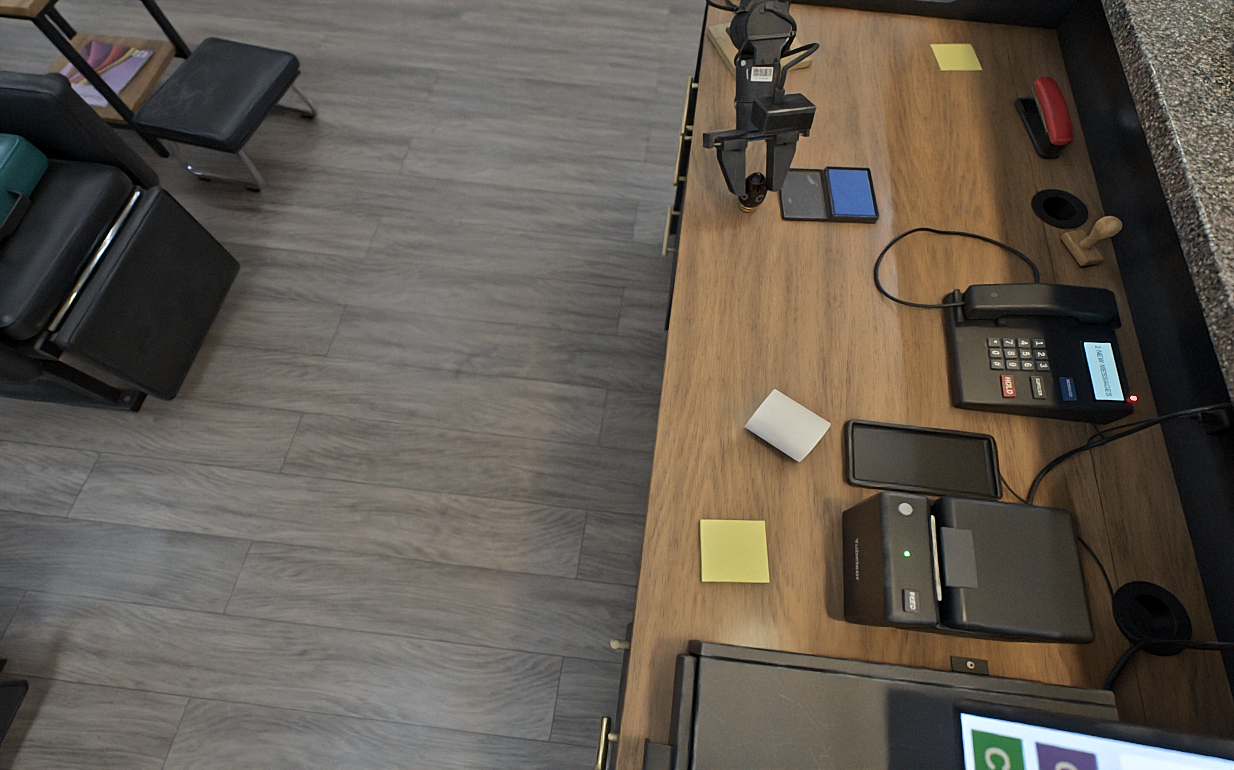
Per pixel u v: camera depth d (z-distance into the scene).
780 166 0.865
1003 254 0.907
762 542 0.703
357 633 1.345
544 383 1.622
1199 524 0.721
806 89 1.048
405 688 1.301
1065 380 0.761
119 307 1.314
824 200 0.936
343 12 2.249
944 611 0.576
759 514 0.726
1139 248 0.868
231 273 1.648
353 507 1.464
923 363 0.822
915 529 0.601
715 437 0.766
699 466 0.749
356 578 1.395
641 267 1.795
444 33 2.216
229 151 1.701
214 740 1.250
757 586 0.690
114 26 2.177
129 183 1.367
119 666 1.302
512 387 1.614
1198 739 0.351
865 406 0.792
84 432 1.524
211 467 1.496
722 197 0.937
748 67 0.779
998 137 1.012
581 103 2.083
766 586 0.690
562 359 1.655
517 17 2.268
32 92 1.197
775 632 0.670
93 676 1.293
